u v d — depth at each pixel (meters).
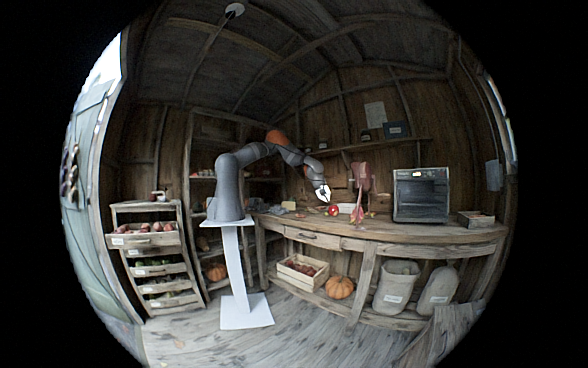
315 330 0.683
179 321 0.534
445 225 0.379
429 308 0.316
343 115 1.164
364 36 0.580
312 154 1.238
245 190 1.789
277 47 0.902
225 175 0.800
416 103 0.710
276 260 1.643
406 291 0.473
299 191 1.563
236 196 0.873
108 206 0.441
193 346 0.351
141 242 0.407
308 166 1.022
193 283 0.803
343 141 1.249
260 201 1.141
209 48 0.261
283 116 1.725
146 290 0.476
